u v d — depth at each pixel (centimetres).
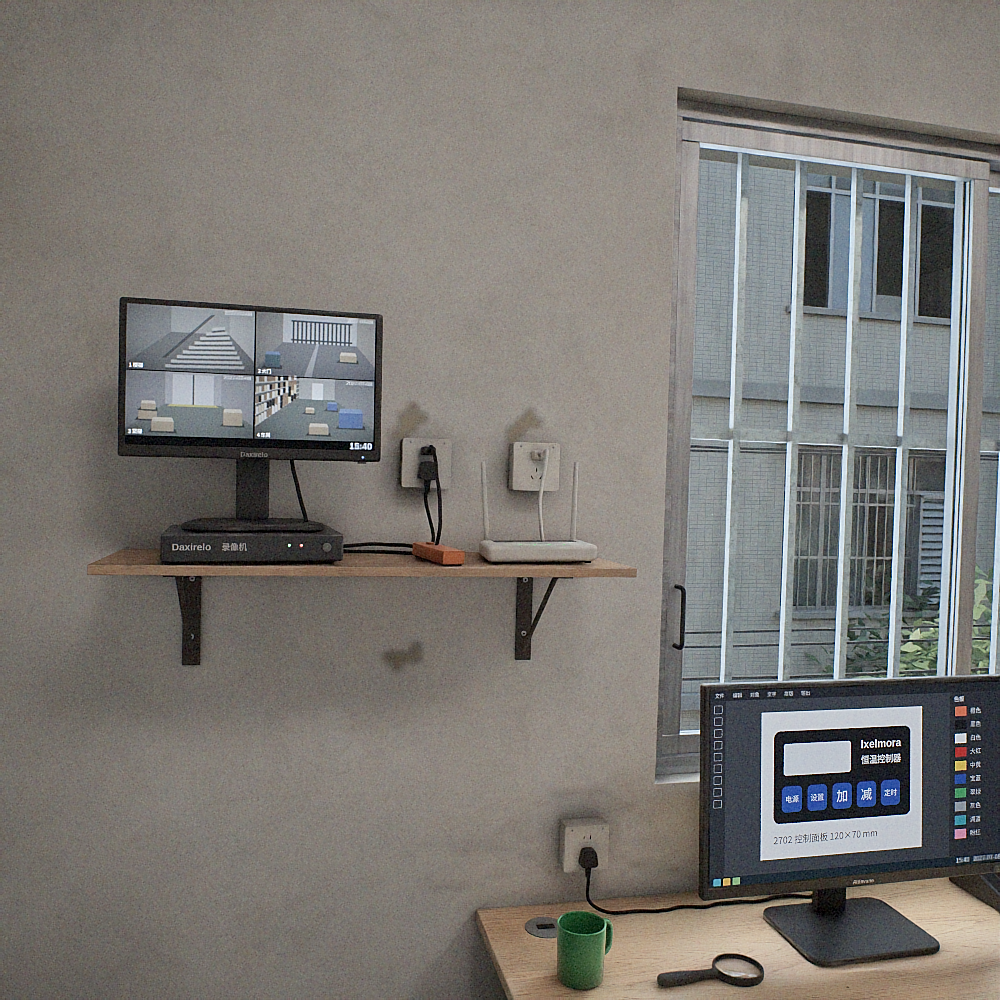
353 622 159.9
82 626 149.7
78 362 148.3
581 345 167.8
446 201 161.3
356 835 161.2
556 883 170.0
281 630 157.1
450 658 164.1
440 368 162.0
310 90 155.4
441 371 162.1
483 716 165.8
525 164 164.4
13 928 148.6
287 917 158.8
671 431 177.8
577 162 166.6
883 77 180.6
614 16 167.3
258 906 157.6
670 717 180.5
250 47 152.9
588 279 167.8
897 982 144.3
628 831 173.0
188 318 136.0
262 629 156.4
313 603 158.2
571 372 167.6
